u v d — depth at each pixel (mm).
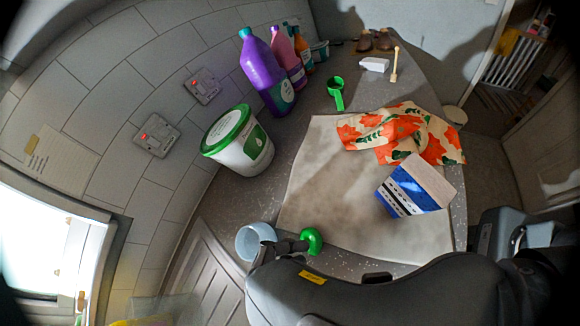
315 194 210
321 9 569
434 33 324
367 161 200
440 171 127
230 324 116
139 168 185
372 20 492
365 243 136
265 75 267
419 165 75
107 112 109
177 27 163
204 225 267
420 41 422
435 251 83
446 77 466
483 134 495
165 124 216
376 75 323
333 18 598
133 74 132
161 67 176
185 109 256
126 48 99
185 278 197
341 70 423
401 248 109
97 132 99
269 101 331
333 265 137
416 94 220
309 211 197
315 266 145
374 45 476
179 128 254
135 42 108
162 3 106
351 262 130
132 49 110
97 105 89
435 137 152
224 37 271
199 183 329
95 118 91
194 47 218
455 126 515
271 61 261
